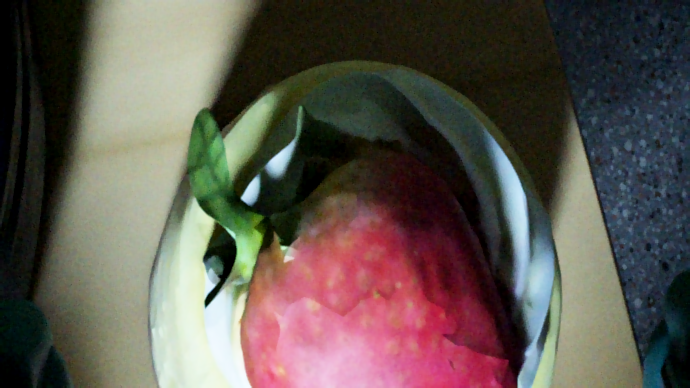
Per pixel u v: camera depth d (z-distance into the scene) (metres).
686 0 1.358
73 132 0.218
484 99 0.240
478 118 0.199
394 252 0.157
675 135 1.313
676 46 1.339
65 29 0.222
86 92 0.220
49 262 0.212
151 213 0.219
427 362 0.158
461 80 0.240
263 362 0.161
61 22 0.222
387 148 0.180
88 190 0.217
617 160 1.286
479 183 0.183
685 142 1.314
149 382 0.212
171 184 0.221
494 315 0.168
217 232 0.183
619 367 0.235
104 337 0.212
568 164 0.242
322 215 0.160
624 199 1.278
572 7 1.314
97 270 0.214
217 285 0.168
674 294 0.129
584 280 0.237
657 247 1.276
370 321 0.154
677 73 1.332
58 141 0.217
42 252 0.212
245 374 0.170
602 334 0.236
